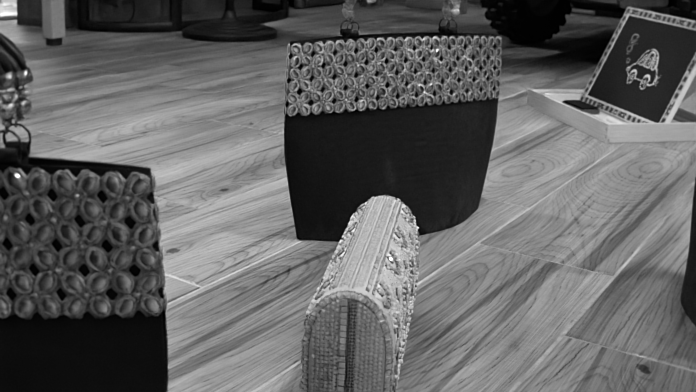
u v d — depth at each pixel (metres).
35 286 0.395
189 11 3.063
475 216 0.994
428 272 0.828
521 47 2.484
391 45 0.879
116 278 0.402
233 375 0.624
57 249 0.396
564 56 2.347
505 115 1.545
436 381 0.627
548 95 1.640
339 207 0.888
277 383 0.616
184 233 0.905
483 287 0.797
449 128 0.934
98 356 0.411
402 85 0.892
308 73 0.845
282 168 1.157
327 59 0.849
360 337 0.525
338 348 0.530
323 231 0.895
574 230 0.959
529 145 1.335
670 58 1.454
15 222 0.389
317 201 0.885
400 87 0.891
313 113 0.857
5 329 0.398
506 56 2.283
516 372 0.643
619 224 0.984
